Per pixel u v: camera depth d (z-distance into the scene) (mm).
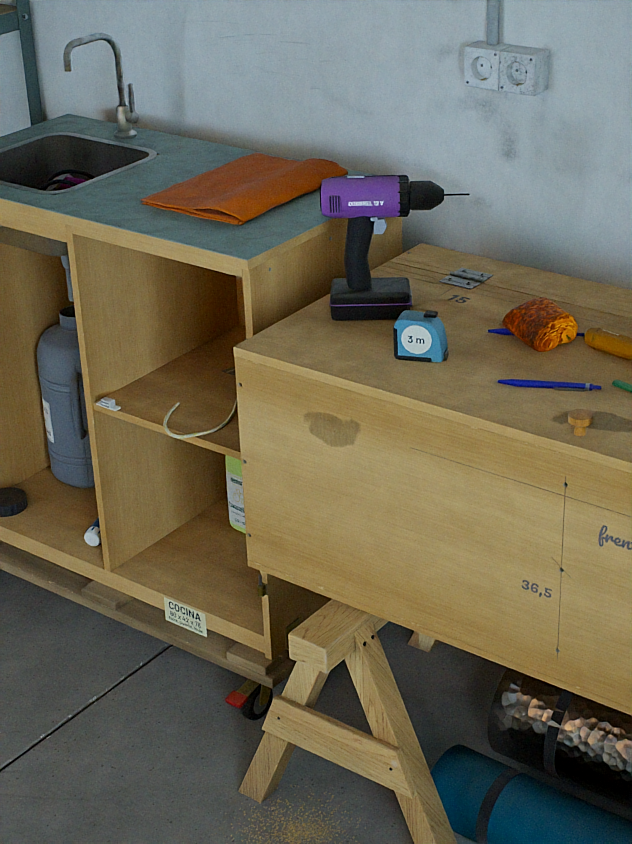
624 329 2261
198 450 3025
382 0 2645
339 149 2829
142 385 2796
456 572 2160
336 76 2768
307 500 2288
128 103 3112
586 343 2207
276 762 2516
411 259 2540
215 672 2916
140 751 2718
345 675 2894
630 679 2043
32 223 2643
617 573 1987
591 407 2042
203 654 2781
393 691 2326
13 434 3170
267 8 2803
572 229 2592
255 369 2247
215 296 2945
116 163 2910
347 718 2780
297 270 2475
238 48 2881
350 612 2305
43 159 2968
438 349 2169
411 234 2804
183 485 3014
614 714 2489
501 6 2510
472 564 2135
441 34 2600
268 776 2544
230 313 2996
